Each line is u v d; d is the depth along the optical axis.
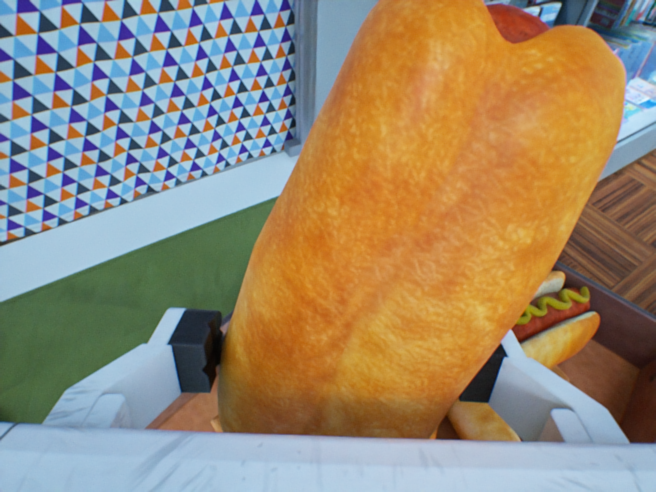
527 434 0.103
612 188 2.265
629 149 2.174
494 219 0.070
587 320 0.283
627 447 0.074
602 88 0.064
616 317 0.311
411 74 0.065
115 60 0.587
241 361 0.105
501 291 0.080
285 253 0.087
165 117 0.689
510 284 0.079
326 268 0.081
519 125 0.063
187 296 0.621
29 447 0.068
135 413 0.099
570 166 0.067
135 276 0.639
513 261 0.076
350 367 0.092
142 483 0.064
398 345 0.085
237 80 0.724
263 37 0.692
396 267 0.080
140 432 0.073
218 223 0.726
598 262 1.885
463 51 0.063
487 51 0.063
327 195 0.077
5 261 0.644
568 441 0.082
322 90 1.601
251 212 0.749
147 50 0.605
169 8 0.581
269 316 0.093
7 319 0.576
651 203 2.198
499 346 0.109
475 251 0.073
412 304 0.081
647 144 2.326
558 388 0.095
